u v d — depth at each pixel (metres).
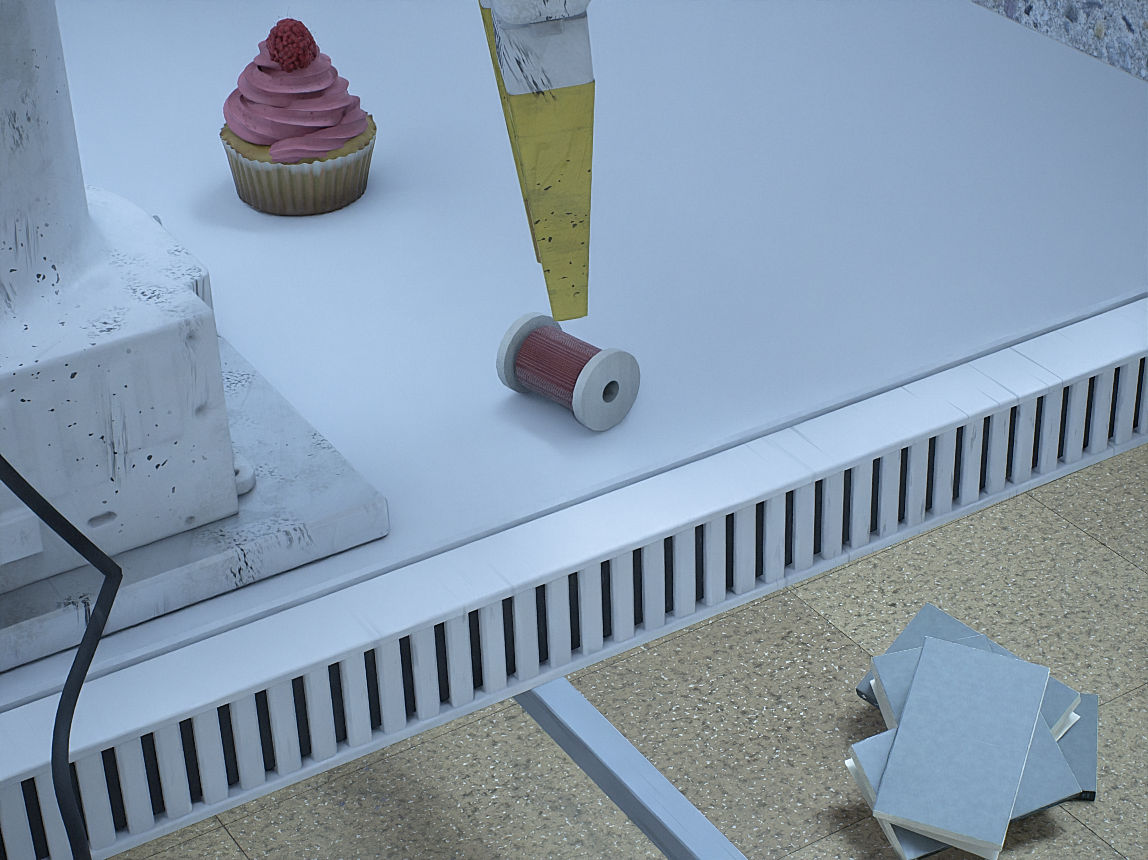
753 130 1.035
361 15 1.167
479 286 0.917
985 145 1.014
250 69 0.969
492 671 0.760
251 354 0.876
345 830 2.003
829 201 0.971
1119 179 0.981
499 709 2.139
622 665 2.190
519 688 0.769
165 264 0.743
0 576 0.717
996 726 1.926
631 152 1.019
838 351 0.864
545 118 0.719
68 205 0.728
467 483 0.795
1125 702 2.119
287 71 0.956
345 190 0.976
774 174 0.995
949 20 1.137
